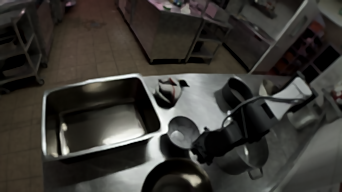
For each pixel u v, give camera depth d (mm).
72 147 444
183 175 443
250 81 917
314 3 1063
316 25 2001
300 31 1654
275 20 2156
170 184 437
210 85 756
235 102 662
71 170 406
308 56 3356
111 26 2726
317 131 754
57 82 1677
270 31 2379
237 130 267
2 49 997
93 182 403
